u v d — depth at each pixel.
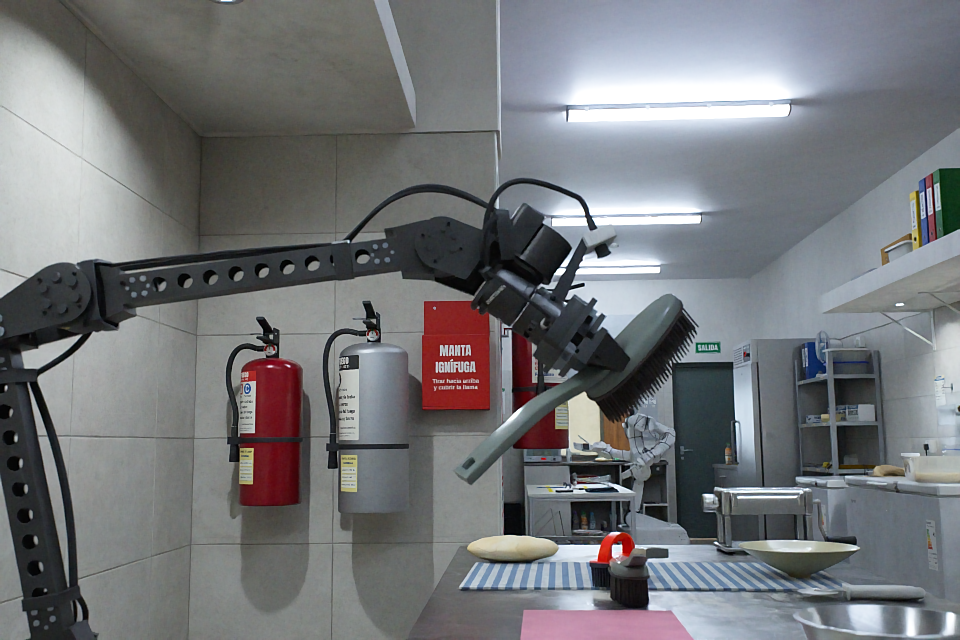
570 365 1.014
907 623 0.994
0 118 1.685
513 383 2.736
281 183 2.729
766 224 8.689
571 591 1.575
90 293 0.998
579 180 7.171
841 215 8.257
